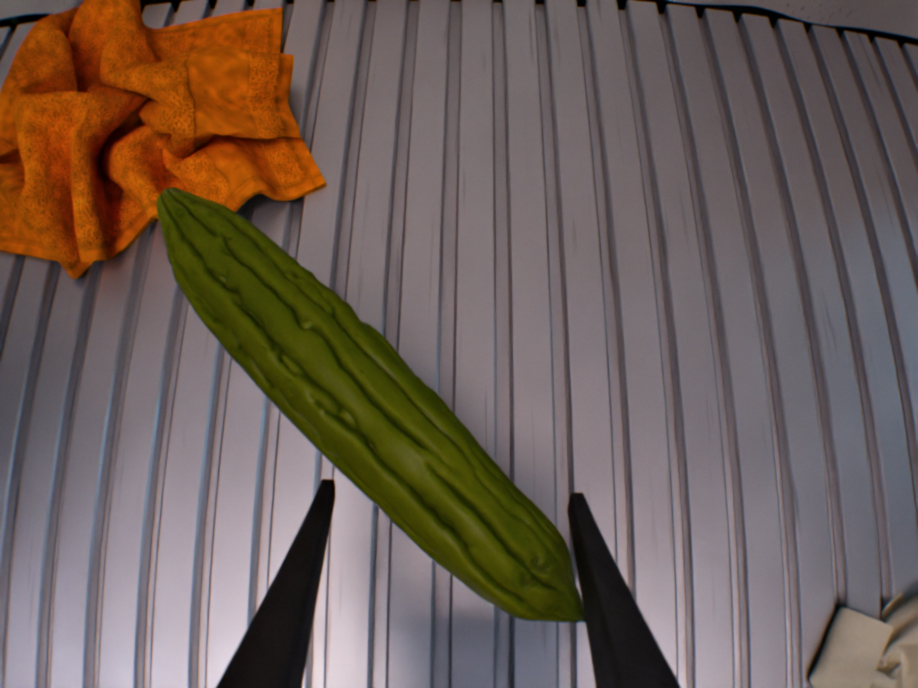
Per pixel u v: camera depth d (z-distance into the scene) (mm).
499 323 422
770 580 360
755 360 406
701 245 445
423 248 425
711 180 450
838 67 496
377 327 407
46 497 364
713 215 440
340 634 347
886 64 503
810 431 391
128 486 369
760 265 430
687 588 365
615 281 425
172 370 406
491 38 488
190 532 362
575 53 485
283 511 368
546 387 397
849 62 511
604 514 372
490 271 421
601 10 503
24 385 388
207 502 380
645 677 145
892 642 330
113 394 390
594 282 420
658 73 481
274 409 400
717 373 415
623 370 402
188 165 414
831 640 338
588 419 391
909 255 447
